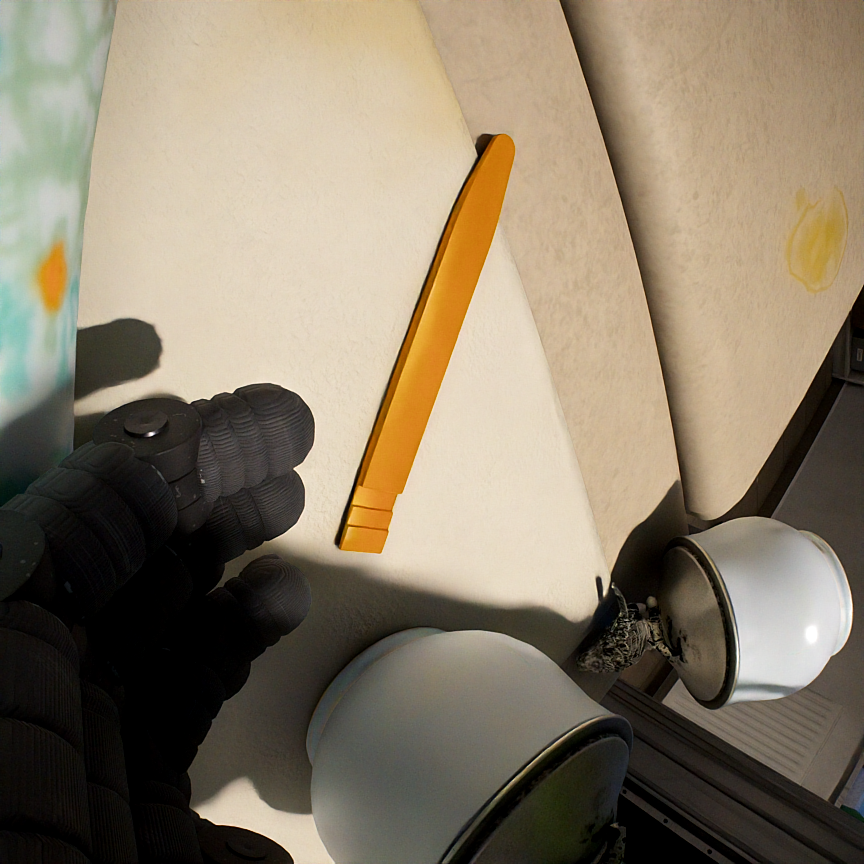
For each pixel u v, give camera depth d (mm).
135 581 76
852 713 1852
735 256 273
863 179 398
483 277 171
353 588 175
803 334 375
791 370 377
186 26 100
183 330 122
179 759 80
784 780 585
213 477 73
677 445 341
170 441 68
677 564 277
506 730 141
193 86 106
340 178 133
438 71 140
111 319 111
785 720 1850
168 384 123
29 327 71
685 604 260
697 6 203
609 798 146
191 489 72
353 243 141
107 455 63
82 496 58
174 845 66
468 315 172
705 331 283
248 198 121
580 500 240
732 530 269
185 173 111
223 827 88
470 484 194
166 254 114
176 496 71
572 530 243
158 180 108
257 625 97
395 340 158
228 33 106
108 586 59
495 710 146
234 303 127
